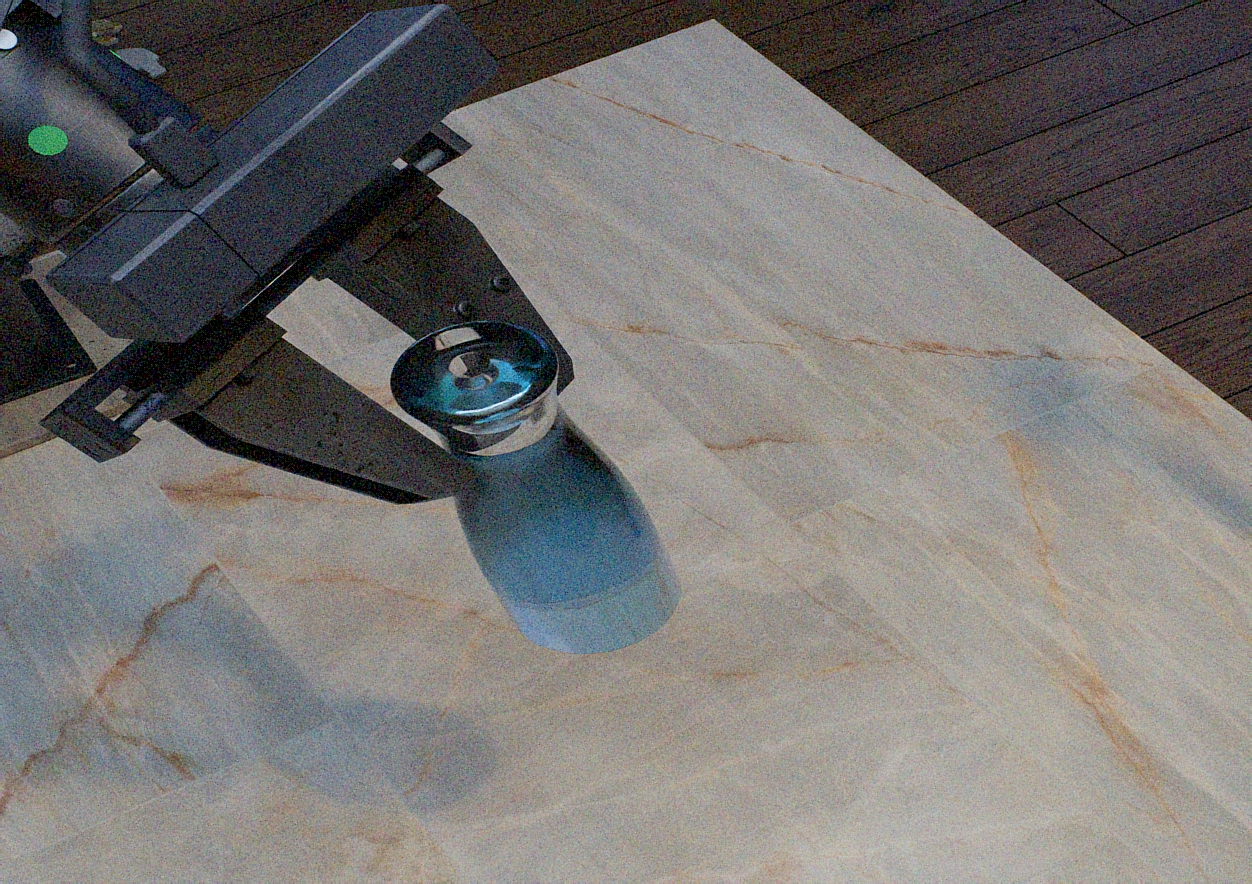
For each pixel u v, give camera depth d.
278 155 0.457
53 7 0.500
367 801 0.847
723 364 1.005
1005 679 0.872
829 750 0.853
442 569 0.928
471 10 2.363
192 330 0.447
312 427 0.528
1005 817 0.827
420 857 0.828
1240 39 2.255
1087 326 1.010
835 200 1.082
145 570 0.936
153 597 0.925
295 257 0.535
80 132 0.497
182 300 0.445
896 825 0.827
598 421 0.984
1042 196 2.100
